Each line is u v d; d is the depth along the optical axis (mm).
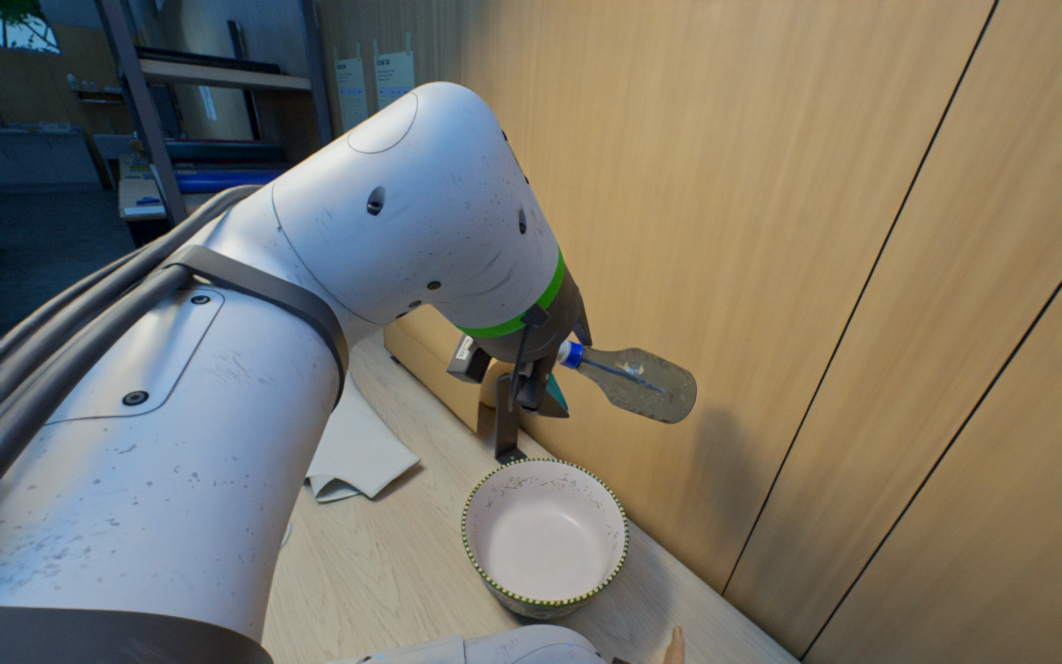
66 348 124
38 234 4785
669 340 622
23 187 6501
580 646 347
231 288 181
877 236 409
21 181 6426
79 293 154
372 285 219
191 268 172
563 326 321
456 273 233
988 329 368
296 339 188
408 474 840
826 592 542
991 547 405
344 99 1284
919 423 423
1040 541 379
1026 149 327
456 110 200
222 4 2122
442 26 833
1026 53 315
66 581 93
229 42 2222
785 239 471
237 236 210
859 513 487
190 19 2911
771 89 443
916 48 357
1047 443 359
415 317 982
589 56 599
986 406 382
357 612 603
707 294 558
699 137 513
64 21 6488
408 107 204
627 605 638
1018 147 330
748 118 467
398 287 226
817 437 500
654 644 592
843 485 492
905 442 436
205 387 146
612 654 577
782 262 479
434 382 946
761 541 594
